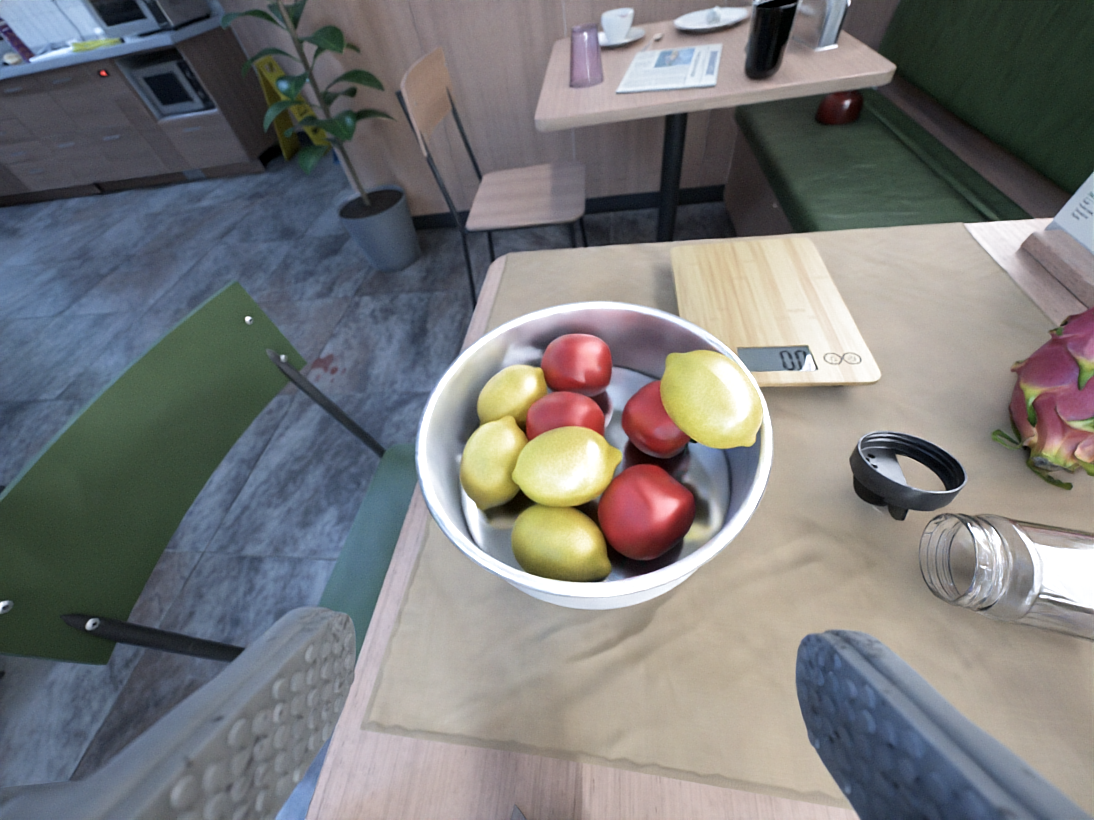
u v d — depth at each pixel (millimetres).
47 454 369
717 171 1864
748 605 265
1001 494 283
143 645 421
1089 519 266
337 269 2107
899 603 254
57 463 375
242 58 3034
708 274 443
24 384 1881
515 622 279
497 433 306
